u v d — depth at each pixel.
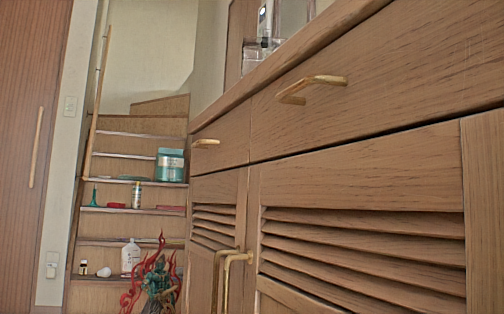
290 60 0.553
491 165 0.254
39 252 2.606
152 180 3.849
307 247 0.485
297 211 0.525
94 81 4.125
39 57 2.884
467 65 0.283
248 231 0.654
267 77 0.629
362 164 0.388
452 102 0.292
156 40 5.259
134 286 1.699
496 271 0.239
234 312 0.671
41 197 2.702
